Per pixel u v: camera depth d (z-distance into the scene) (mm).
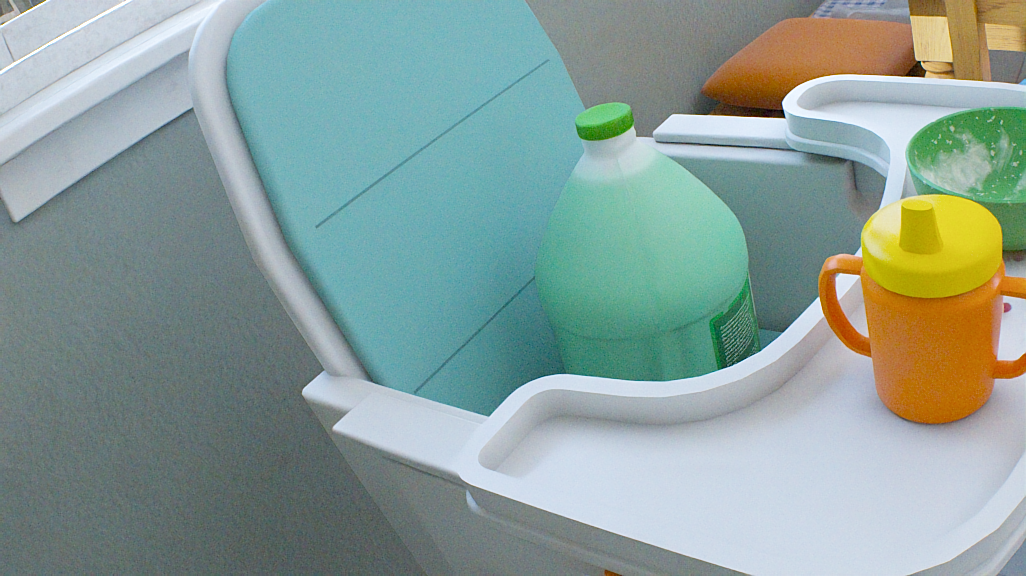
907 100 699
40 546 777
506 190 738
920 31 1155
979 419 401
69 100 709
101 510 829
